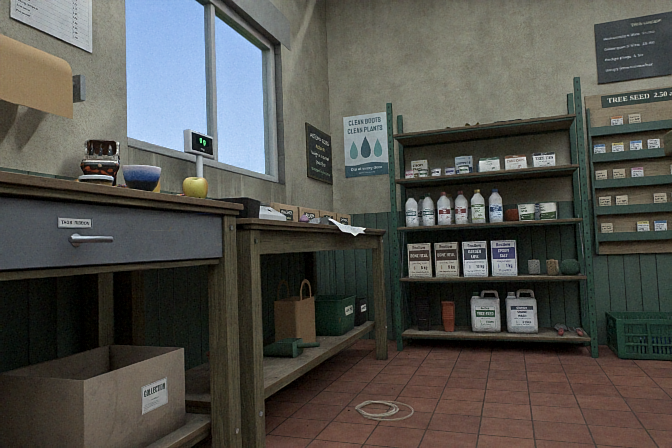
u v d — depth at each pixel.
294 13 3.485
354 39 4.025
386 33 3.935
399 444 1.808
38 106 1.333
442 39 3.782
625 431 1.849
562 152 3.466
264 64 3.212
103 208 1.028
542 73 3.531
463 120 3.705
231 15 2.751
